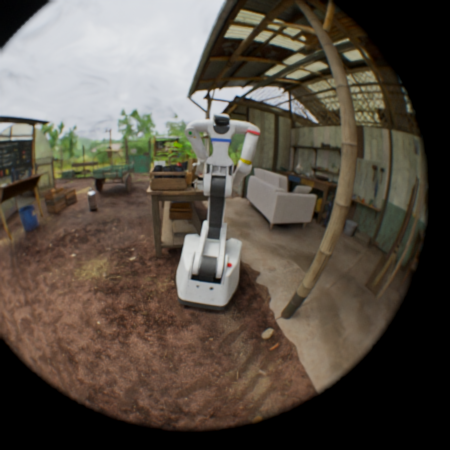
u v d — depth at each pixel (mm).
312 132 2814
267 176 2499
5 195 1040
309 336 474
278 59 1736
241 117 4861
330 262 1221
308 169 3144
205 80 2535
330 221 566
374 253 927
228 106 4083
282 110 3589
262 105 3674
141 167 7539
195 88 2816
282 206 2026
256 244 1869
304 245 1707
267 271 1342
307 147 2943
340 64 266
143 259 1538
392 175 716
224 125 1013
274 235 2069
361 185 1541
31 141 1606
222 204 1109
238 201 3723
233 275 979
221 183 1019
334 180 2306
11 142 1052
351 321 331
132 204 3253
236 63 2040
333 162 2292
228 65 1791
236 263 1029
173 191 1359
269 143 3668
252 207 3306
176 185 1365
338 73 310
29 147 1581
